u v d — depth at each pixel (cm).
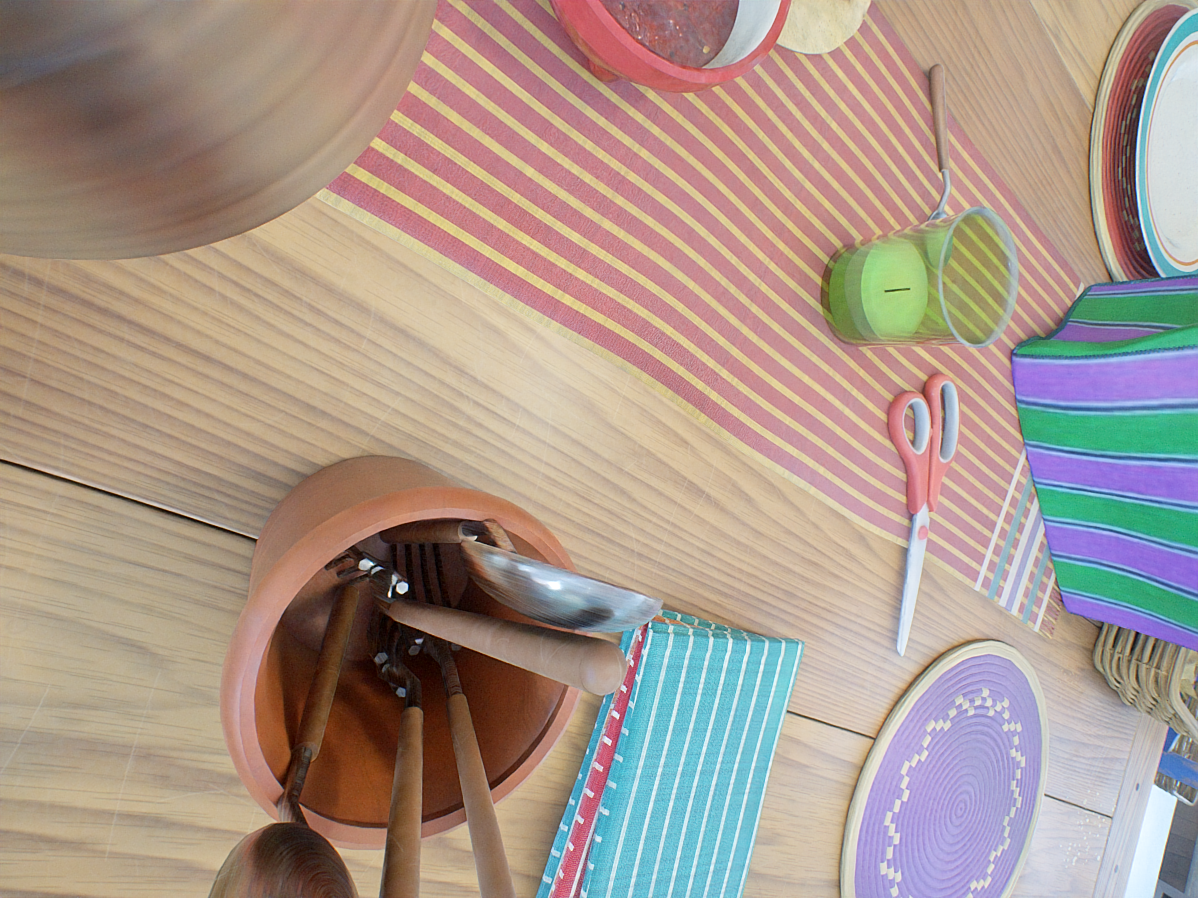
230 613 24.2
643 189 31.6
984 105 45.7
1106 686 65.2
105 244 6.2
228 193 5.9
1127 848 71.0
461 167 26.9
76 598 21.8
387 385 26.4
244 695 14.4
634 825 31.4
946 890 51.6
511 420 29.4
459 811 17.5
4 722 21.2
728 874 35.1
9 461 21.1
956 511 48.2
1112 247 56.2
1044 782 58.8
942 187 43.7
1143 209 54.3
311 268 24.6
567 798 32.8
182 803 24.0
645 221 31.8
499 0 27.1
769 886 41.5
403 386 26.8
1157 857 211.0
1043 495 53.4
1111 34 53.6
